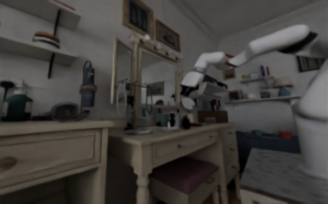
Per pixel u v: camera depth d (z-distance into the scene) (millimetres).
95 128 329
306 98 358
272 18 1885
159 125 739
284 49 516
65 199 509
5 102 417
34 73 580
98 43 810
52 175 267
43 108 585
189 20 1773
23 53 532
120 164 802
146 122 749
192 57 1684
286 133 1384
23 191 490
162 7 1359
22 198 486
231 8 1698
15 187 230
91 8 809
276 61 1848
